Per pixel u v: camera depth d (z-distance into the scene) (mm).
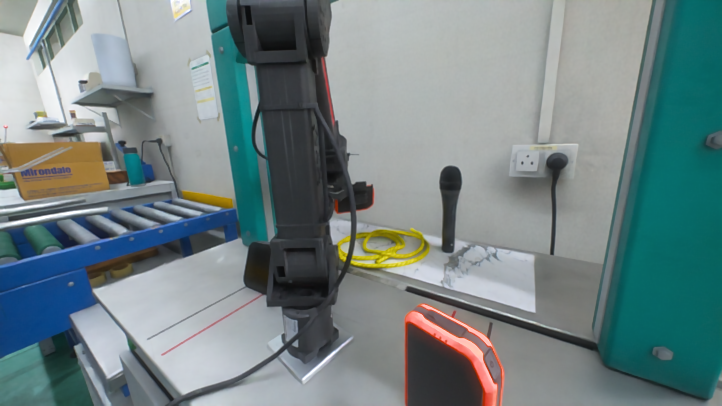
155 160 1845
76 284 827
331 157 445
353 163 882
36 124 3237
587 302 388
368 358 302
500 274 473
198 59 1272
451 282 452
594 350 316
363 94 805
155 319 384
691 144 213
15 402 1026
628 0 466
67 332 1210
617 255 270
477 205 685
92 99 1853
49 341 1250
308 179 270
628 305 257
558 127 558
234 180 612
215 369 294
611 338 271
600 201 545
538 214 612
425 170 744
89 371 676
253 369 278
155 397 401
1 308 709
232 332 351
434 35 657
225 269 530
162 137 1604
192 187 1605
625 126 501
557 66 529
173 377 286
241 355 313
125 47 1540
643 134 238
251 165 574
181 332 355
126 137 2081
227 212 1235
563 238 595
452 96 663
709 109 204
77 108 2735
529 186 610
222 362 304
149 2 1426
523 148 569
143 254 1800
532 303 388
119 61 1513
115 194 1405
